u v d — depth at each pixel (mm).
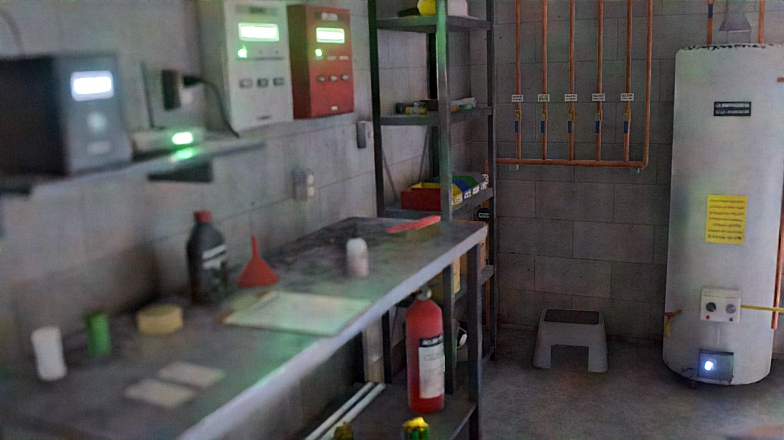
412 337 2433
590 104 3471
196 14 1844
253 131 2103
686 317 3008
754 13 3075
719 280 2879
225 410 1174
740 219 2793
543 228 3709
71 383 1285
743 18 2812
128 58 1640
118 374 1320
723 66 2708
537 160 3563
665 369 3294
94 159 1165
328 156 2513
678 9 3208
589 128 3498
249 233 2114
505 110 3663
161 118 1752
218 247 1725
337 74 2359
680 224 2980
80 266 1548
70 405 1196
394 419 2452
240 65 1885
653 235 3473
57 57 1085
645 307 3564
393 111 2982
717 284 2886
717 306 2831
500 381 3253
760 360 2952
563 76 3499
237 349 1424
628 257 3549
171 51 1769
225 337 1491
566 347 3608
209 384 1265
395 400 2594
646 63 3249
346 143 2627
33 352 1439
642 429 2764
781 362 3298
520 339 3741
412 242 2242
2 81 1144
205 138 1667
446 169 2712
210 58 1856
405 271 1927
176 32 1780
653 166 3404
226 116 1873
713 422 2786
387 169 2942
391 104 2961
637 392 3079
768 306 2912
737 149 2748
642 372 3275
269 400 2257
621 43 3348
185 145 1508
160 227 1771
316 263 2041
